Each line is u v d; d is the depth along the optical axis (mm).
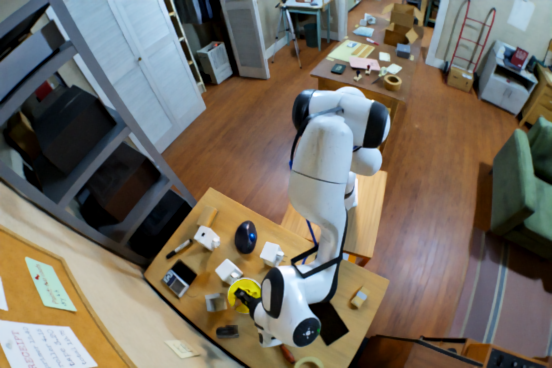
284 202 1931
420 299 1333
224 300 786
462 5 1929
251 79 3038
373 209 1021
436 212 1665
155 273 886
